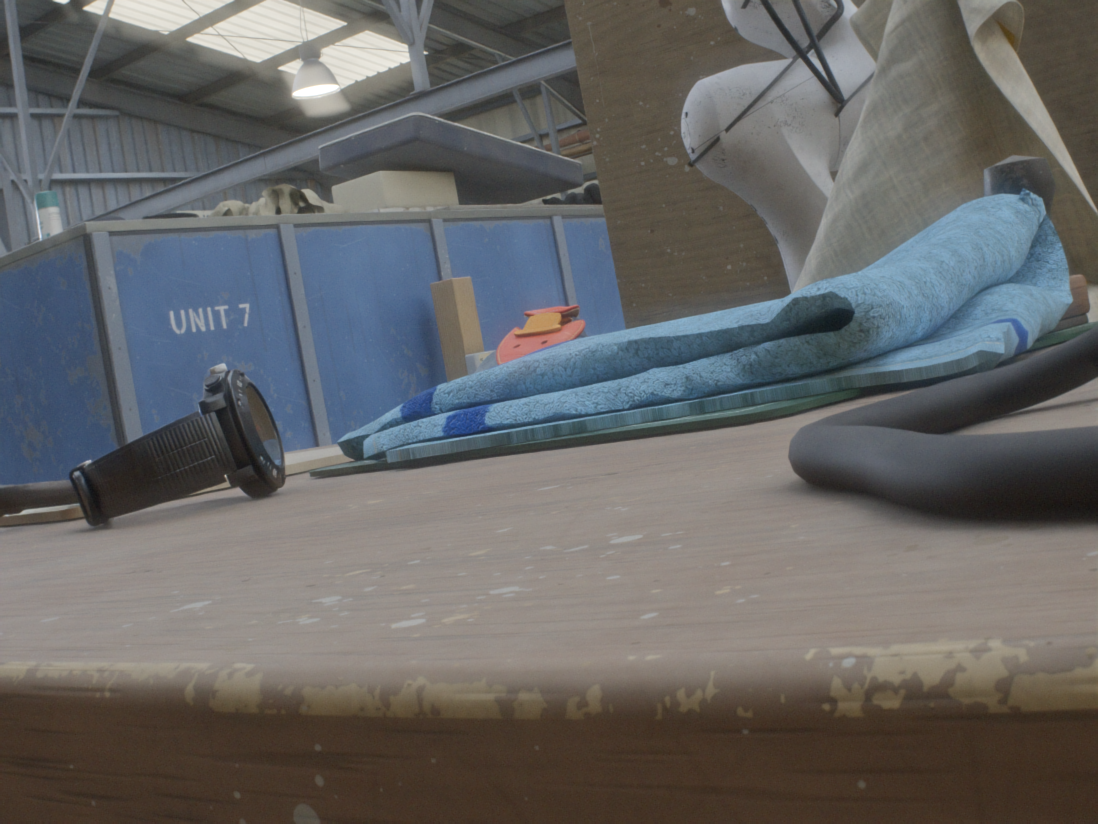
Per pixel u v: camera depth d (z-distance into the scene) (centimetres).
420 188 496.5
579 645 11.8
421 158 493.8
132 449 42.2
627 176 214.7
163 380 338.7
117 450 42.3
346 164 493.7
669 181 210.5
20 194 1492.8
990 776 8.9
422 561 19.9
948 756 9.1
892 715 9.3
